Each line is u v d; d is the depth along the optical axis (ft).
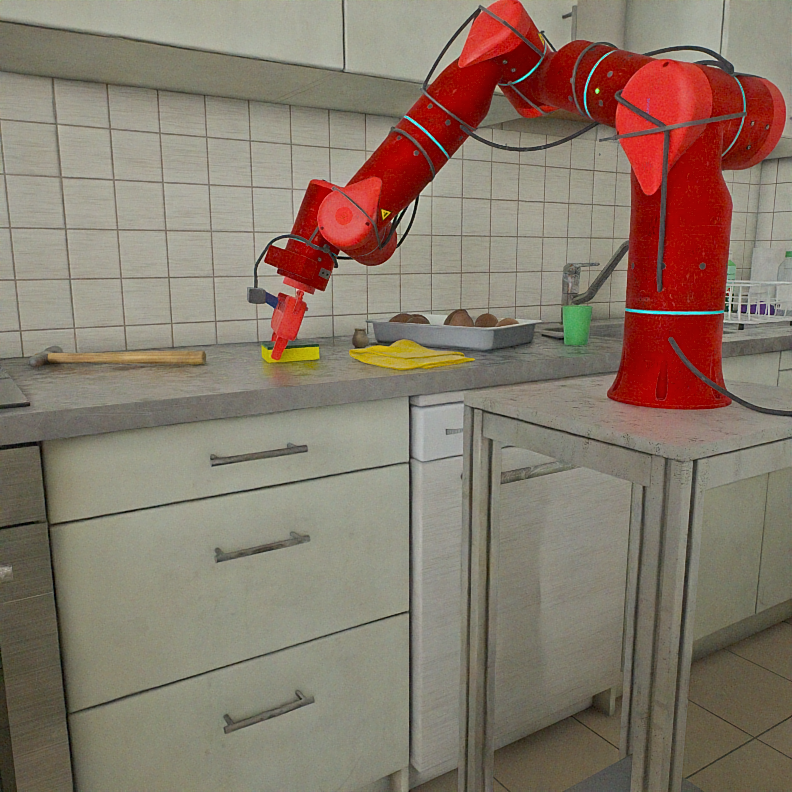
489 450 3.418
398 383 4.066
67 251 4.890
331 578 4.190
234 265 5.516
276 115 5.506
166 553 3.643
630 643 4.375
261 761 4.134
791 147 7.778
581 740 5.621
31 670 3.309
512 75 3.936
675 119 2.848
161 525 3.606
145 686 3.694
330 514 4.119
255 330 5.687
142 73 4.602
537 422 3.020
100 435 3.384
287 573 4.030
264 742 4.124
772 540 6.701
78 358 4.436
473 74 3.887
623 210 7.649
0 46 4.010
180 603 3.724
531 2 5.219
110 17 3.802
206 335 5.486
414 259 6.365
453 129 3.969
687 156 2.911
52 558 3.362
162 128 5.087
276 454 3.735
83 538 3.416
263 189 5.543
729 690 6.265
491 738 3.704
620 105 3.067
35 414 3.102
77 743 3.555
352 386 3.911
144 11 3.884
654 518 2.576
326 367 4.355
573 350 5.123
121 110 4.930
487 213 6.708
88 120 4.833
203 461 3.670
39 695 3.346
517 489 4.813
